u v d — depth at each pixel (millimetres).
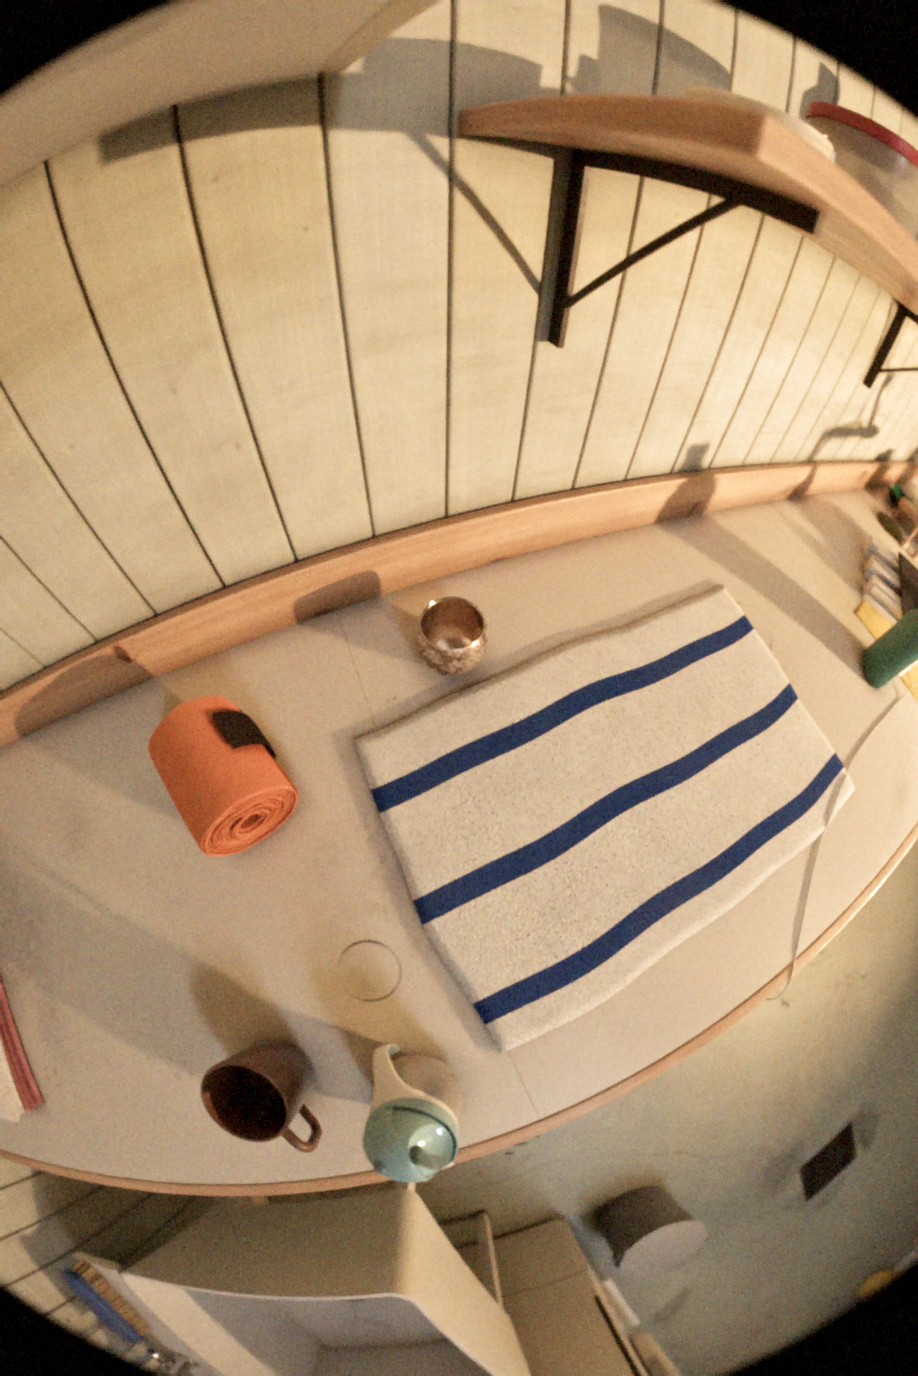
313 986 377
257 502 400
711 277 291
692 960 382
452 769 474
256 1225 353
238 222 172
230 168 131
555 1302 333
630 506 590
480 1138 304
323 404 338
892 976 970
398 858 432
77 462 270
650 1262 438
